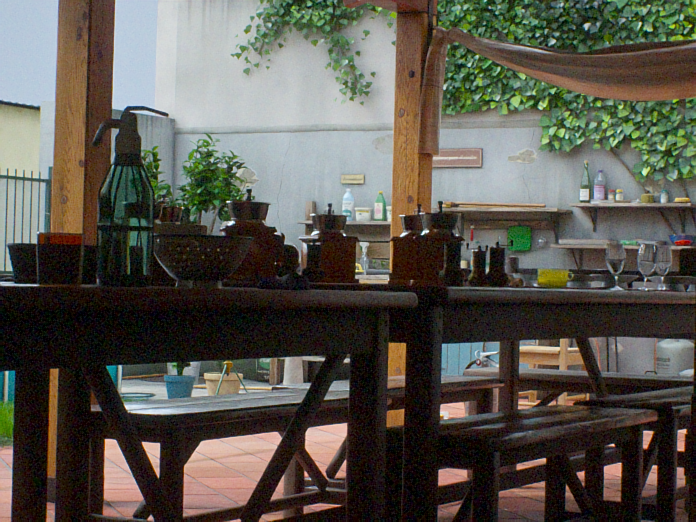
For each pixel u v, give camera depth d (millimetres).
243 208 4181
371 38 13423
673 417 5113
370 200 13398
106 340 2887
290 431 4392
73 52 6033
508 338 4307
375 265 13330
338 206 13531
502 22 12761
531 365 9720
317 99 13638
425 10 8332
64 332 2787
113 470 7088
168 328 3046
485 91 12887
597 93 7844
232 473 7093
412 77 8330
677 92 7598
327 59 13603
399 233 8344
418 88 8314
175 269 3262
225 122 14040
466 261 12920
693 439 2295
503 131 12882
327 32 13456
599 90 7809
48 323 2750
